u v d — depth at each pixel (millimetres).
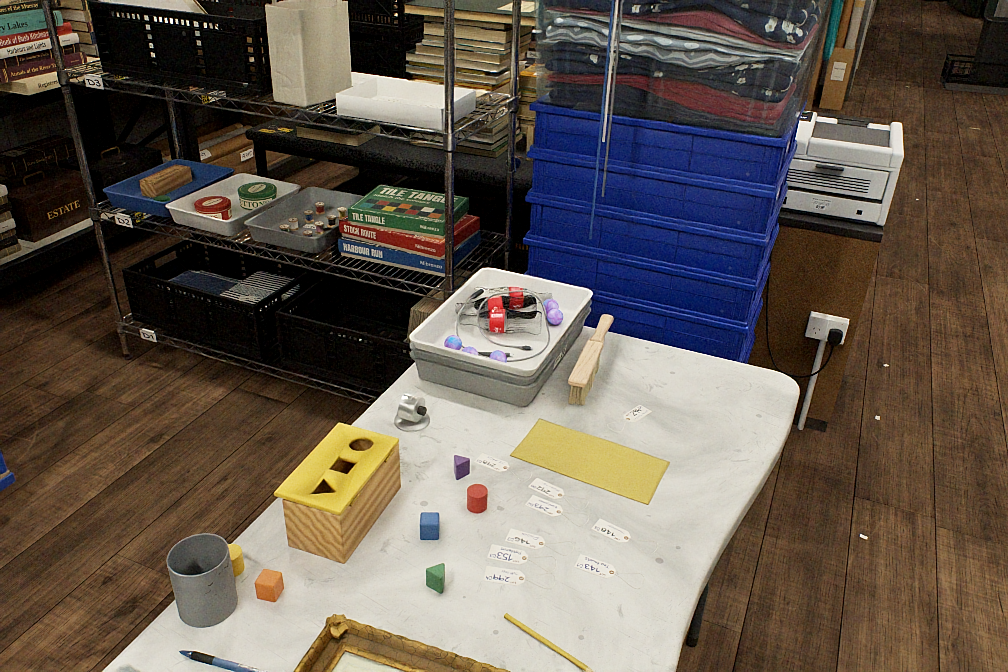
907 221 4501
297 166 4843
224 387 2938
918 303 3663
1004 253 4167
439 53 2781
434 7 2688
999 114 6510
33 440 2649
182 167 2973
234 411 2816
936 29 9791
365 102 2167
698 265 2074
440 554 1269
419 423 1543
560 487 1412
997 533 2414
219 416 2789
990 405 2986
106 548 2257
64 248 3484
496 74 2769
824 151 2446
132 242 3966
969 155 5562
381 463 1298
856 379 3110
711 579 2226
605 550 1287
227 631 1134
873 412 2926
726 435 1553
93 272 3681
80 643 1989
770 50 1813
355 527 1255
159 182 2842
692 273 2079
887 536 2389
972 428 2861
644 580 1235
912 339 3384
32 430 2694
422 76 2844
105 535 2299
